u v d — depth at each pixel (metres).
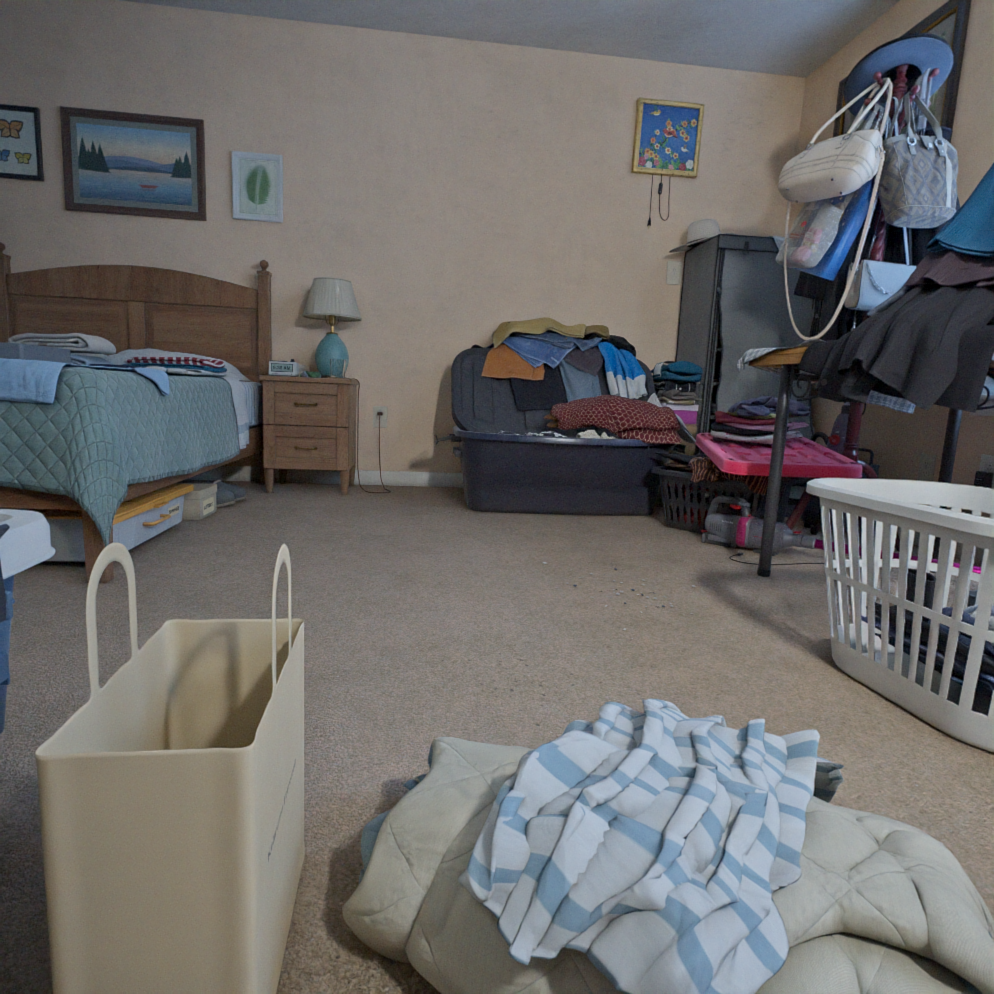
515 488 2.960
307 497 3.200
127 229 3.370
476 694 1.180
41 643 1.316
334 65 3.355
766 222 3.744
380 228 3.510
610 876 0.485
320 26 3.318
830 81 3.409
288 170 3.411
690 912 0.453
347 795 0.870
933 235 2.339
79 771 0.439
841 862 0.585
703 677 1.300
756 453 2.526
